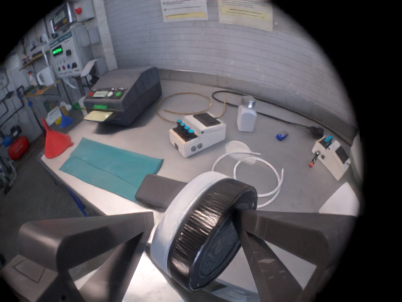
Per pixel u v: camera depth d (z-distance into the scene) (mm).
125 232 70
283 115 509
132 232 76
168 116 550
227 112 536
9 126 1859
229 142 438
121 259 73
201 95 628
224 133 433
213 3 416
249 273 230
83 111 795
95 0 387
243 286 218
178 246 83
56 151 490
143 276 412
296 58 404
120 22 660
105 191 380
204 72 662
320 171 334
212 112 542
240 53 534
